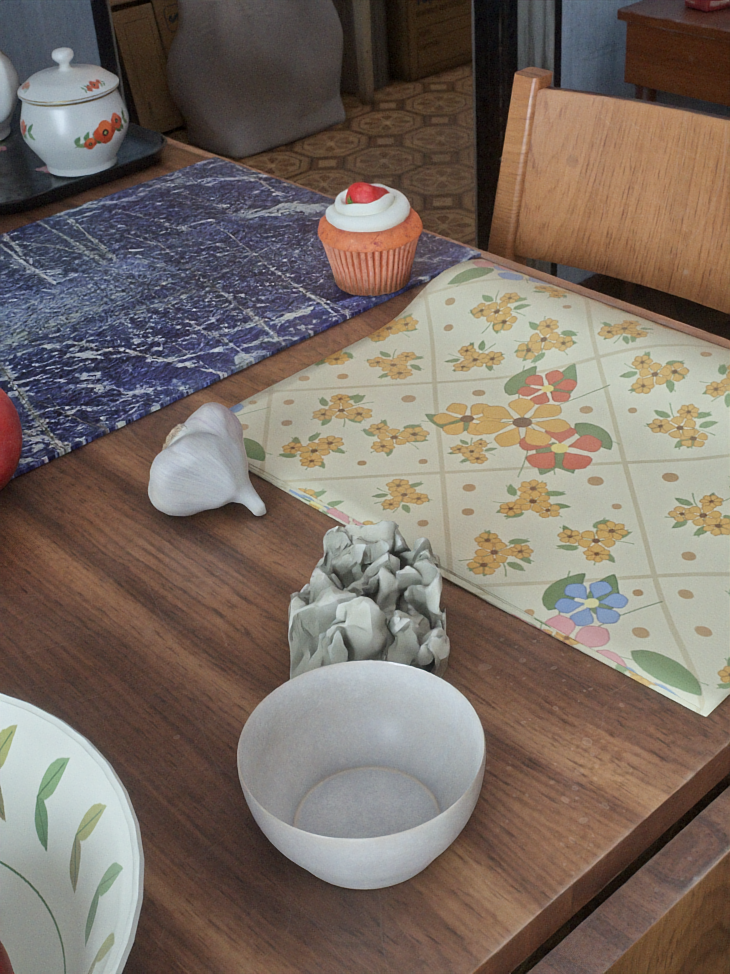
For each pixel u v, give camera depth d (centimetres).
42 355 92.4
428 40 379.1
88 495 78.1
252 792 53.3
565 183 109.3
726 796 59.1
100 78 118.1
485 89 235.7
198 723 61.6
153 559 72.4
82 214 113.5
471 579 68.7
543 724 60.2
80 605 69.5
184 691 63.5
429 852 50.6
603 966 52.2
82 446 82.7
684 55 214.6
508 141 110.8
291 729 56.9
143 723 61.9
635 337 85.0
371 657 60.4
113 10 341.5
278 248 105.0
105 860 46.8
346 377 87.1
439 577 61.4
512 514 73.2
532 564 69.4
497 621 66.3
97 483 79.1
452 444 79.5
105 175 119.0
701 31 208.9
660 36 216.4
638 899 54.8
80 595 70.2
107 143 119.5
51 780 50.2
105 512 76.5
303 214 110.4
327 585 64.3
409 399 84.2
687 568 68.3
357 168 326.7
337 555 66.6
